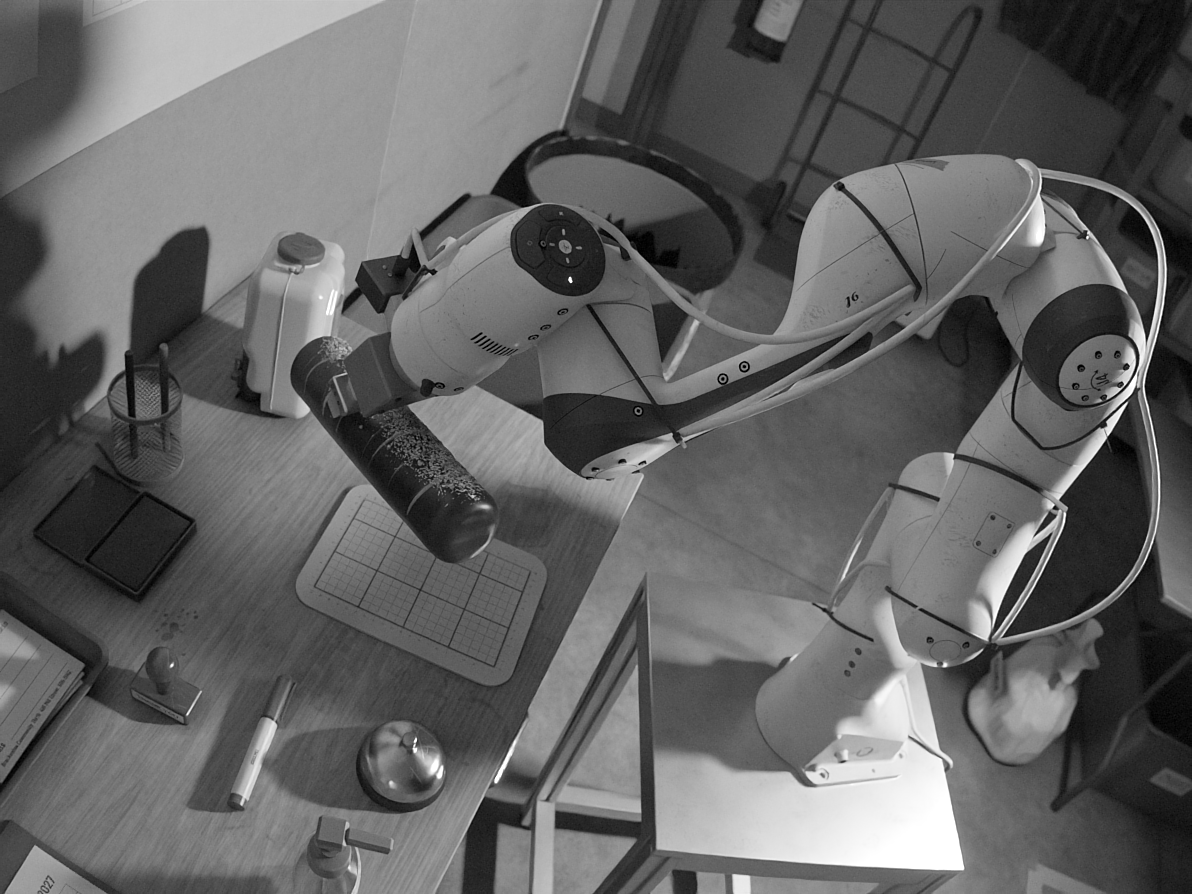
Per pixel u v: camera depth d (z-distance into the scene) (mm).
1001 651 2265
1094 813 2180
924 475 977
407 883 750
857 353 679
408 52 1354
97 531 874
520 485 1113
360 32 1184
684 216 2392
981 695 2270
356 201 1442
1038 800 2161
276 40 1006
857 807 1102
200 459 985
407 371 732
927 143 3463
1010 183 641
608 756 1919
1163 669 2371
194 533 919
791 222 3859
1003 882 1961
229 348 1114
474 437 1144
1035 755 2172
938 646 855
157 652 742
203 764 759
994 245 629
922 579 871
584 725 1471
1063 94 3149
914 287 653
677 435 678
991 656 2471
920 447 3045
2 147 670
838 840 1061
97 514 888
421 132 1557
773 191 3629
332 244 1041
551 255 632
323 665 869
